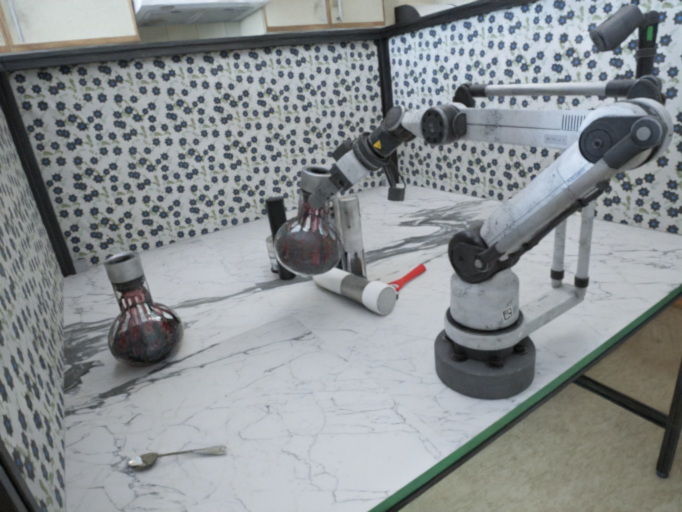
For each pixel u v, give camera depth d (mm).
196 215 1589
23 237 897
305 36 1600
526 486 1316
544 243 1150
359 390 690
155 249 1529
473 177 1628
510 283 610
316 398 685
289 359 795
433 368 718
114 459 610
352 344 816
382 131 700
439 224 1401
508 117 536
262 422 648
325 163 1825
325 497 513
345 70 1766
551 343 739
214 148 1563
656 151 394
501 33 1349
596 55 1131
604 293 870
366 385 699
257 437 620
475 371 626
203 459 592
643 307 804
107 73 1325
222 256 1371
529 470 1368
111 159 1392
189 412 688
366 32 1730
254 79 1577
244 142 1617
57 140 1299
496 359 628
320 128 1772
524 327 638
